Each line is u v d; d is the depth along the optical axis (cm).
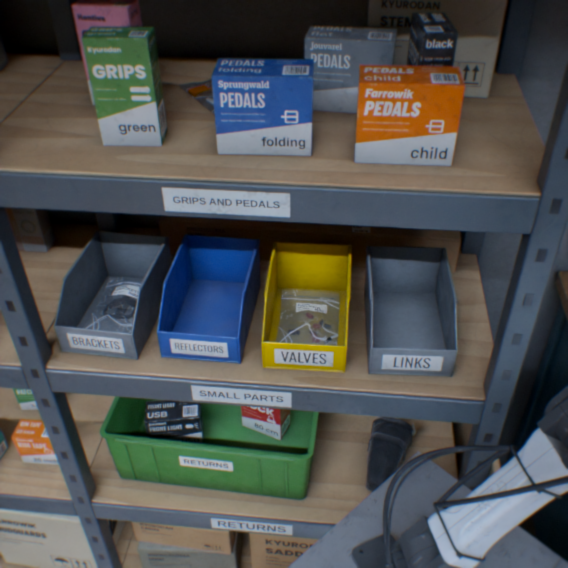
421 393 107.3
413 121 84.4
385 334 117.8
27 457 144.4
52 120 100.1
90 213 147.1
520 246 90.4
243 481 135.8
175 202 88.0
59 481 142.0
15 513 154.8
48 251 139.2
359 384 109.0
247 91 85.2
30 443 141.0
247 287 114.0
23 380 114.9
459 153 90.7
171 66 117.2
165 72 114.9
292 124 87.7
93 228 145.8
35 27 121.7
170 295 116.0
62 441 125.0
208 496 138.8
